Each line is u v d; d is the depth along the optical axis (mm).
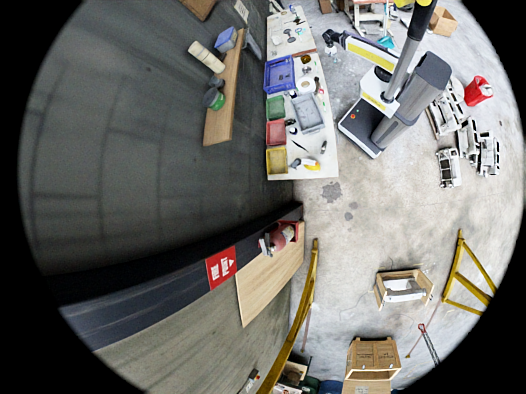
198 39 502
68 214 122
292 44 1143
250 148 974
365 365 547
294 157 1048
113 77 216
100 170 221
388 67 487
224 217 698
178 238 443
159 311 197
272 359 948
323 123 963
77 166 157
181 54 436
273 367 392
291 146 1065
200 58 486
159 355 166
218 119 565
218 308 529
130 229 286
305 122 1028
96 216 196
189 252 410
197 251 428
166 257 341
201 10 449
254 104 1049
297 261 1469
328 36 618
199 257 387
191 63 496
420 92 383
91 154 195
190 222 507
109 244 213
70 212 129
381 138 1018
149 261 289
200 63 545
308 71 1002
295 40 1131
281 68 1163
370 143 1240
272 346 1000
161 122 407
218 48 594
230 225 733
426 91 347
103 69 178
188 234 488
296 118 986
